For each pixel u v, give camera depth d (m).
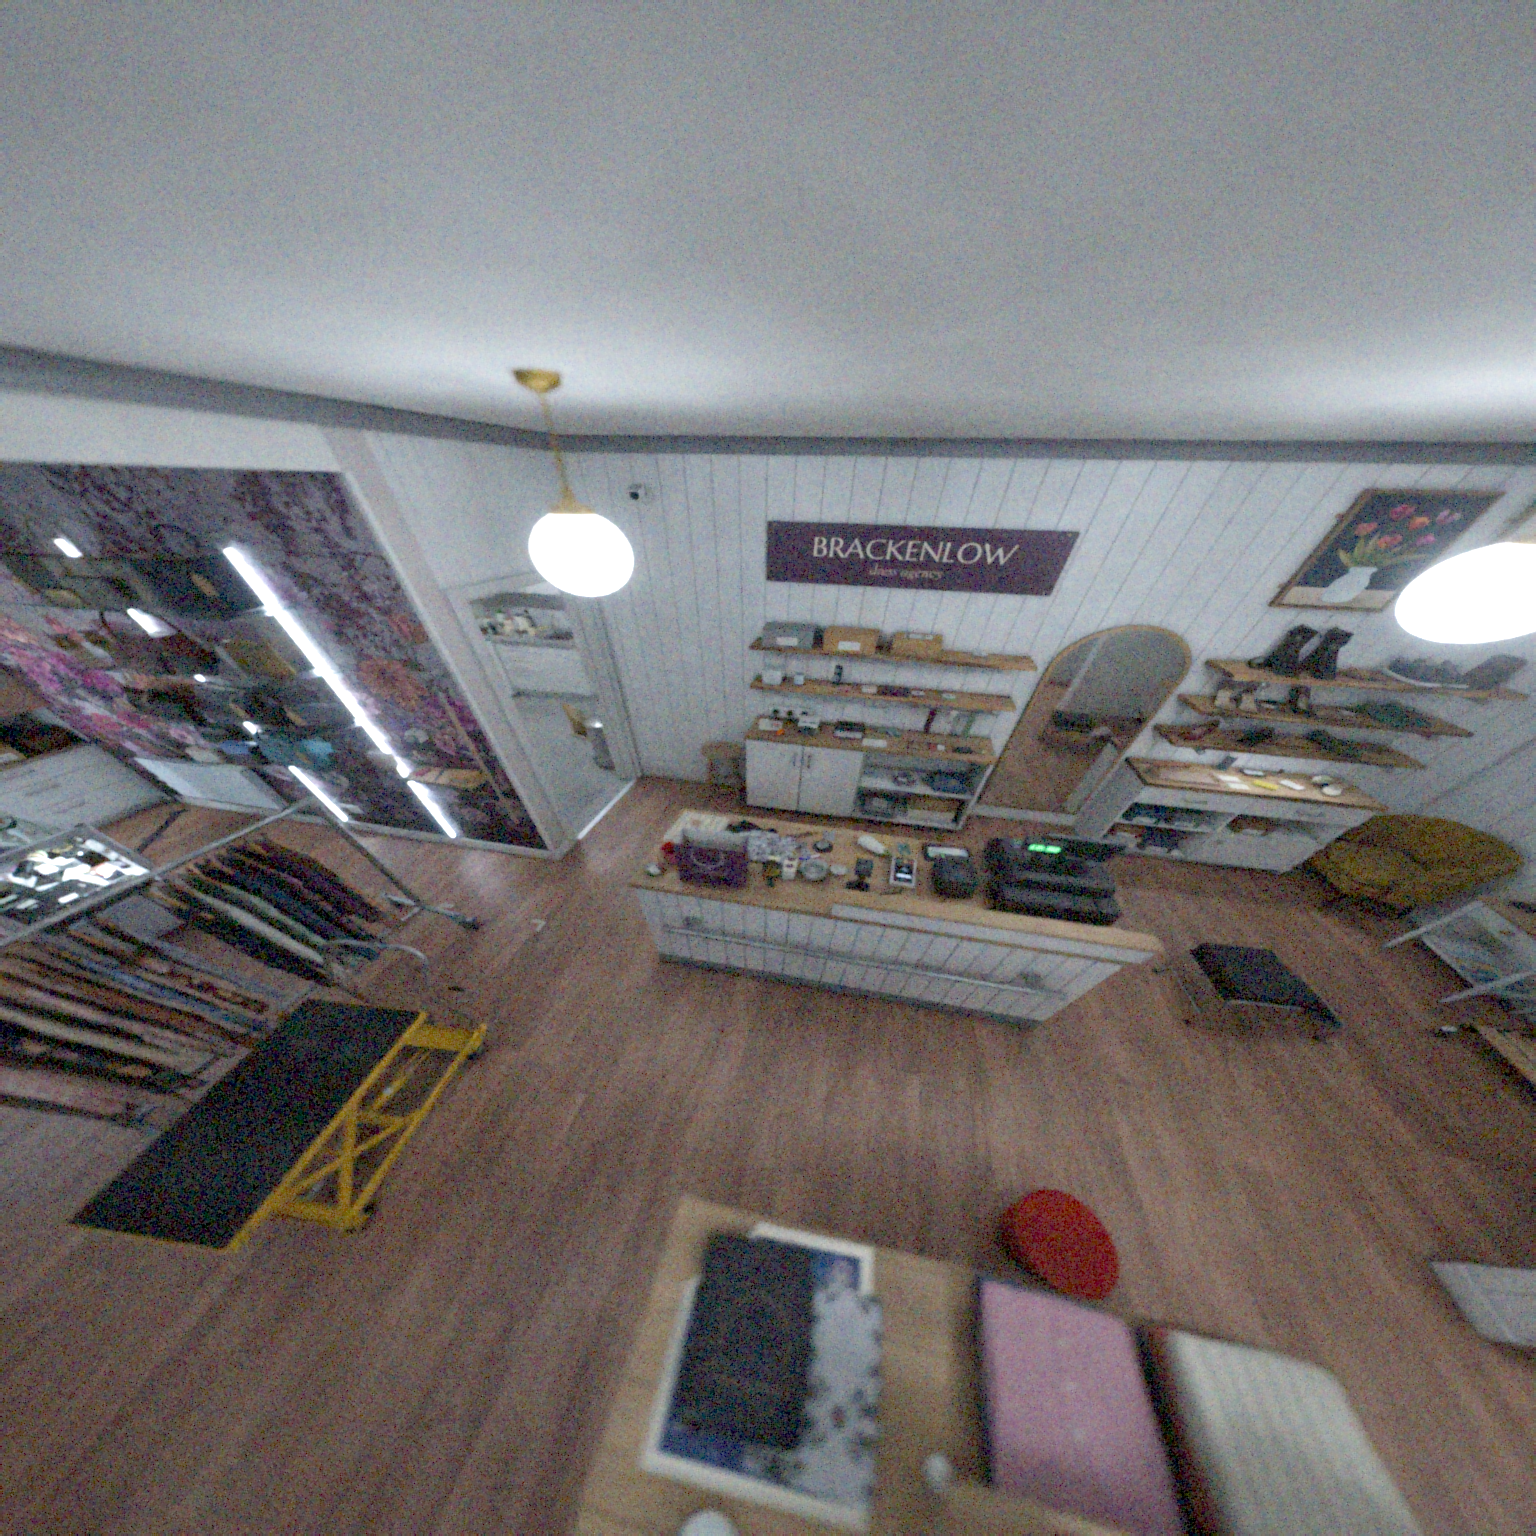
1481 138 0.308
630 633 3.136
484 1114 1.902
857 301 0.598
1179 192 0.369
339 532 1.703
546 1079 2.018
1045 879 1.795
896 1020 2.276
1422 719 2.405
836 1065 2.092
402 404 1.508
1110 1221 1.661
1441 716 2.551
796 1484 0.840
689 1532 0.794
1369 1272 1.565
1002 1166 1.791
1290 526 2.088
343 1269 1.521
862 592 2.652
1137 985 2.467
